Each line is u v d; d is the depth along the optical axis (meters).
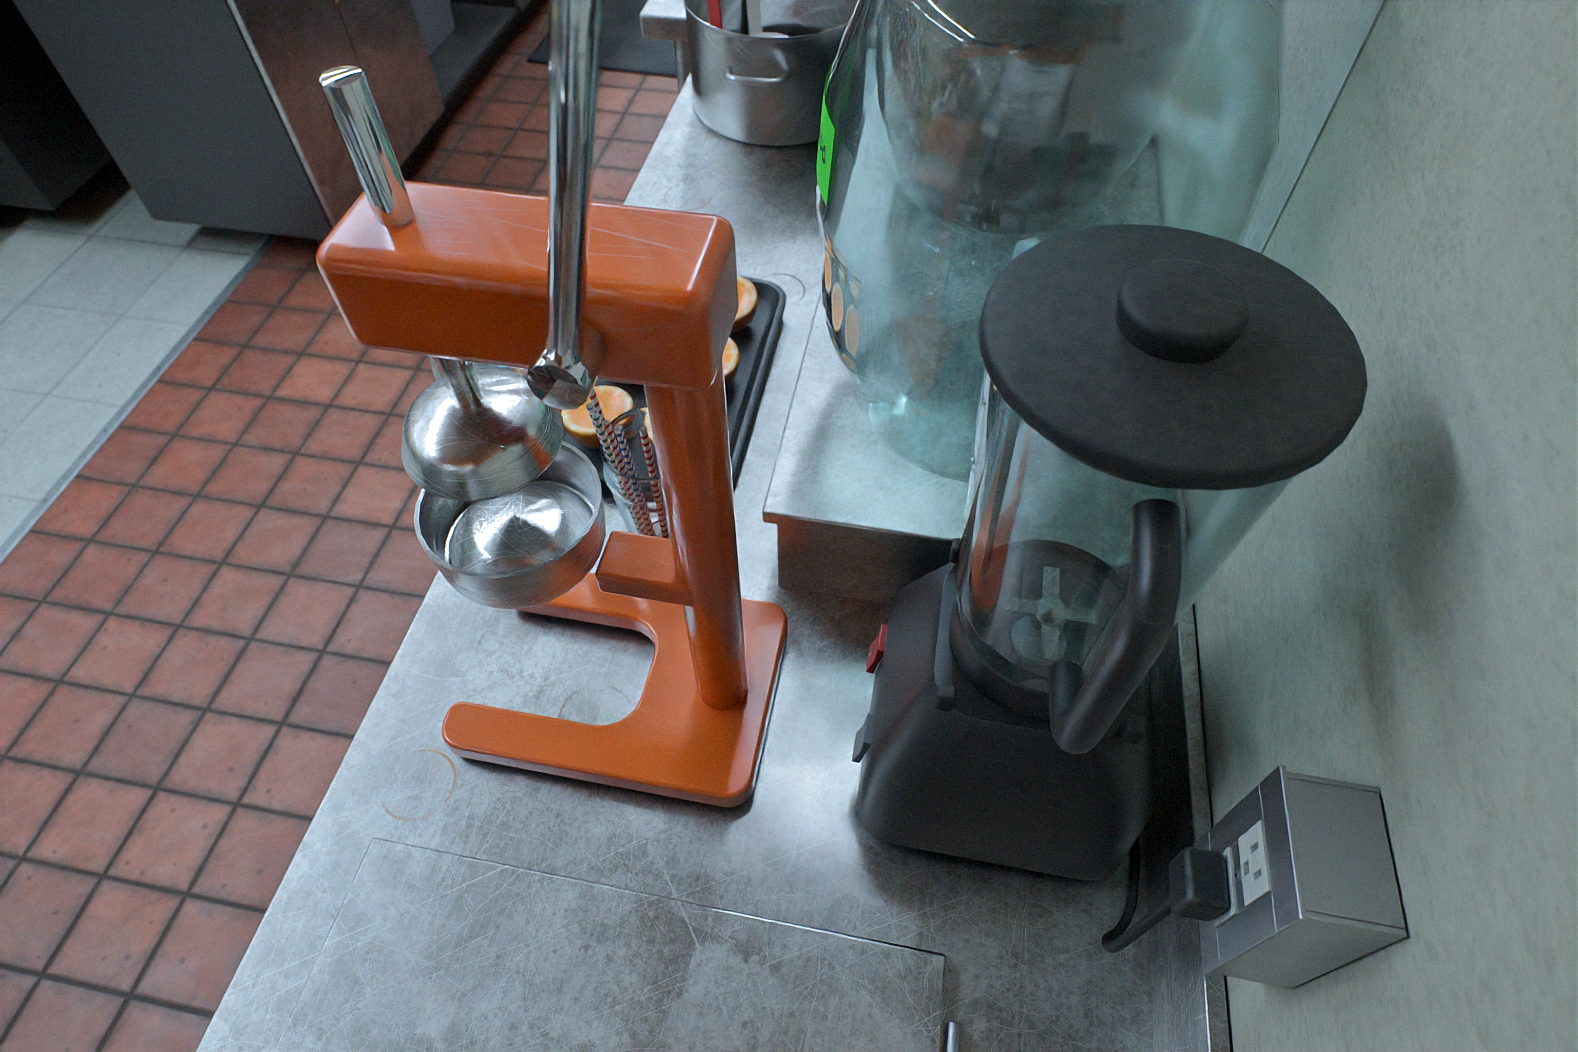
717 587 0.596
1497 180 0.405
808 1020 0.620
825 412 0.810
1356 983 0.419
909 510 0.744
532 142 2.964
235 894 1.566
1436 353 0.432
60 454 2.173
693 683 0.752
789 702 0.774
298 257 2.615
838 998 0.628
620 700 0.777
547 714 0.770
